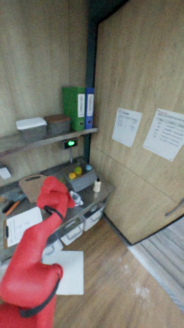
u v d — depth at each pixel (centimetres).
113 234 137.7
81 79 80.0
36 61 55.8
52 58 59.9
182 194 56.3
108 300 81.7
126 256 114.7
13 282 17.4
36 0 40.8
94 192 96.4
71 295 84.3
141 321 72.6
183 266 100.4
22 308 18.7
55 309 76.1
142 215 91.6
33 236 26.6
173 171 57.5
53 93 73.7
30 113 71.7
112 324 71.2
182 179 54.2
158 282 90.9
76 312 75.3
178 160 53.3
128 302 80.4
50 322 17.1
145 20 39.8
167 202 66.5
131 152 80.1
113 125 85.9
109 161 107.0
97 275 99.2
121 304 79.4
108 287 90.0
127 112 70.5
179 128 47.8
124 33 49.3
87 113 73.3
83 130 79.7
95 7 49.5
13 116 65.7
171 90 44.4
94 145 119.8
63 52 61.2
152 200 77.2
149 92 53.6
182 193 56.1
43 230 29.1
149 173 72.5
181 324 73.1
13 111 64.1
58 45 57.0
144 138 67.0
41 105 73.3
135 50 49.3
